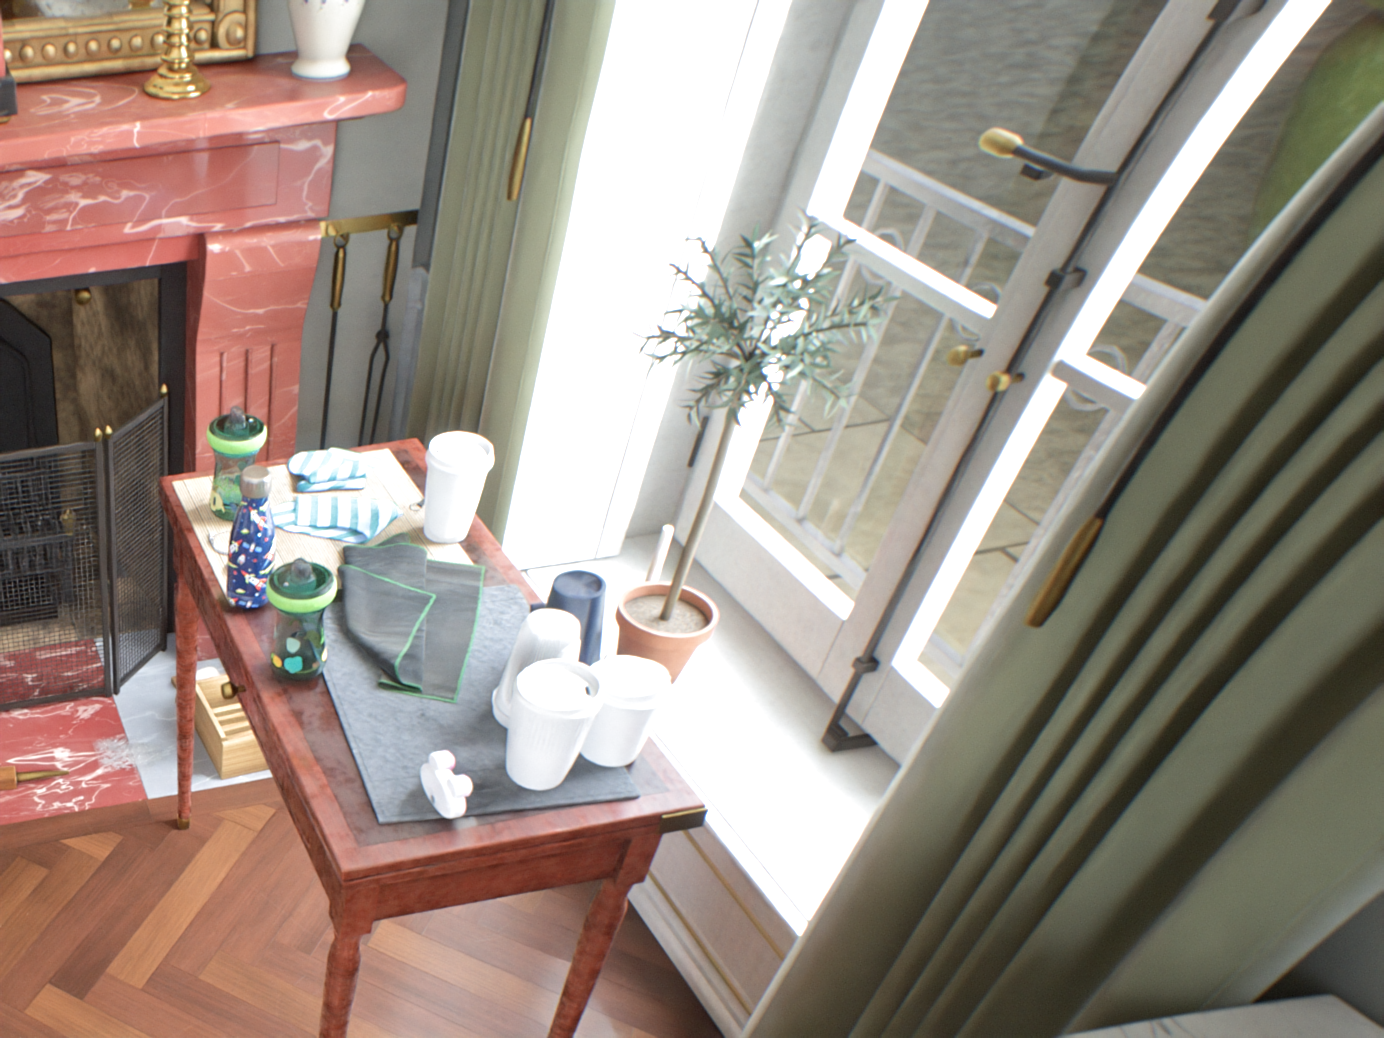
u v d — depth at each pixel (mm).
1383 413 1011
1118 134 1590
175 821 2520
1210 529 1118
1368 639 1053
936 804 1427
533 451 2375
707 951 2164
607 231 2110
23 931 2331
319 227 2261
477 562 1814
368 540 1848
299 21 2026
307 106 2017
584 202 2065
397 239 2432
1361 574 1017
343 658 1664
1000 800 1346
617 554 2576
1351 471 1007
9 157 1943
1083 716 1259
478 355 2305
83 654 2914
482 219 2213
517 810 1462
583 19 1870
